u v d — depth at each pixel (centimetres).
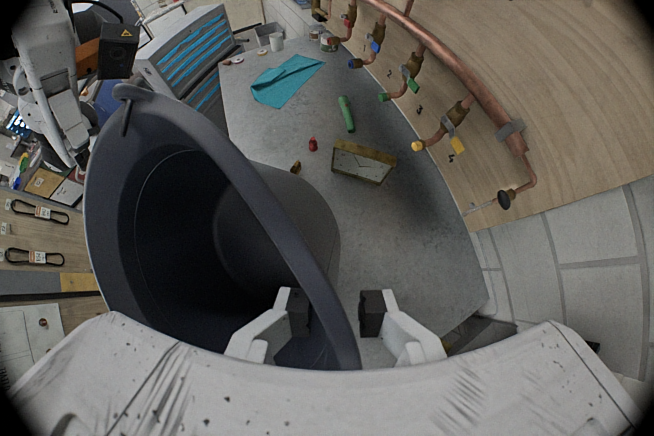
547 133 15.4
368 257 54.8
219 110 120.9
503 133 19.7
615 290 11.2
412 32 24.3
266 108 64.5
